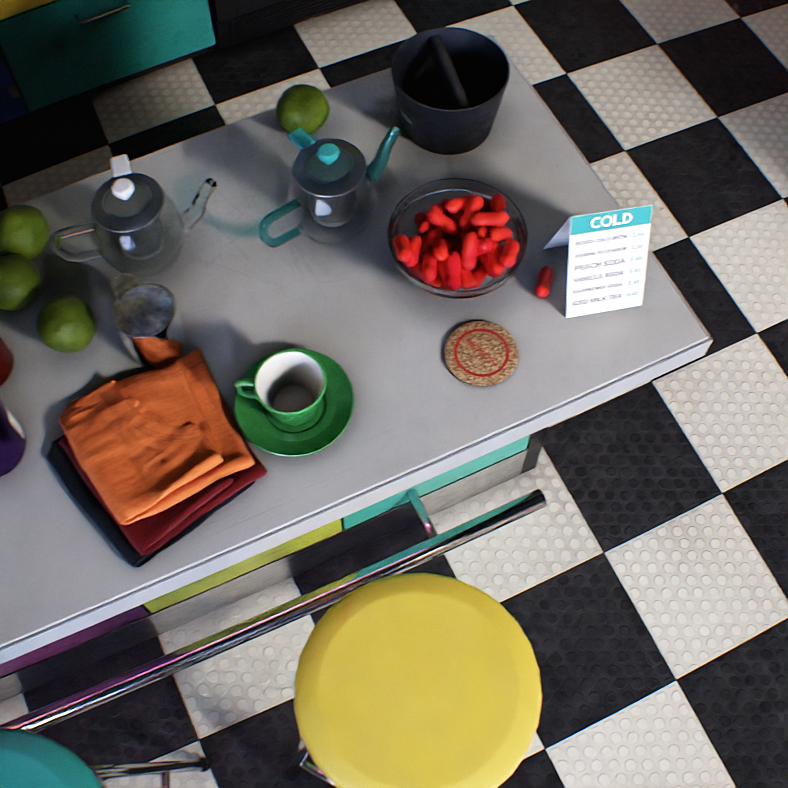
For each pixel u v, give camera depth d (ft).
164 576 3.559
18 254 3.996
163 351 3.818
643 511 6.851
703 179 8.146
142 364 3.906
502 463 6.568
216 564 3.641
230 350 3.970
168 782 5.297
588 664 6.380
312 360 3.710
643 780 6.043
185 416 3.782
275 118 4.511
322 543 6.321
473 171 4.372
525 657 4.293
